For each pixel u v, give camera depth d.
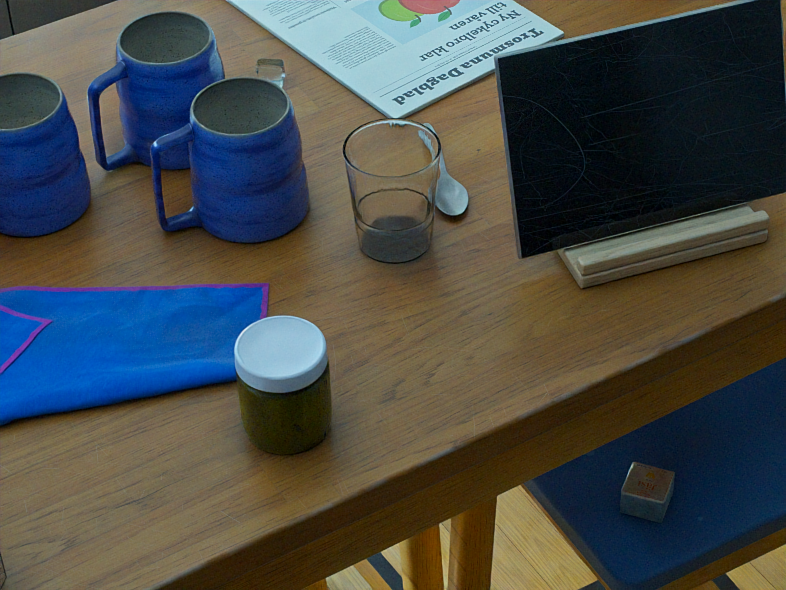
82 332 1.510
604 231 1.561
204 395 1.466
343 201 1.638
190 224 1.611
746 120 1.565
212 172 1.555
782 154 1.587
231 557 1.351
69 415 1.454
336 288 1.554
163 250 1.596
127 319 1.526
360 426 1.436
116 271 1.578
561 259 1.573
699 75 1.538
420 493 1.476
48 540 1.361
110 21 1.856
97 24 1.853
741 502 1.751
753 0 1.531
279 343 1.389
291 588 1.459
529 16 1.832
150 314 1.530
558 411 1.459
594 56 1.505
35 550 1.354
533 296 1.540
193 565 1.339
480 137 1.700
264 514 1.373
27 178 1.571
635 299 1.533
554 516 1.765
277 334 1.396
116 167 1.674
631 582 1.687
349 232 1.607
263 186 1.561
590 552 1.719
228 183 1.556
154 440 1.431
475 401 1.452
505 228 1.604
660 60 1.523
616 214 1.559
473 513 2.015
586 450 1.564
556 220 1.544
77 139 1.602
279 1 1.865
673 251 1.550
